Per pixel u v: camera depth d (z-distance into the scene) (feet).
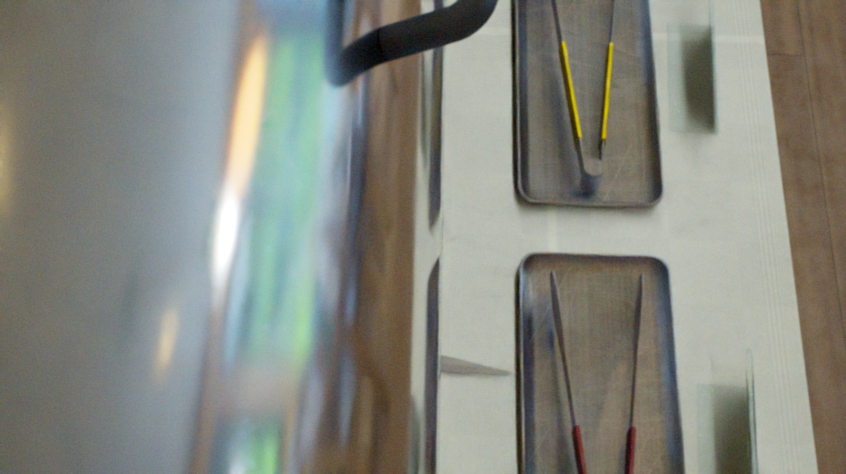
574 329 2.649
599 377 2.602
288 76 1.456
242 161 1.362
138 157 1.279
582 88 2.923
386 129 1.603
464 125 2.876
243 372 1.271
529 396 2.572
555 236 2.755
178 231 1.276
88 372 1.165
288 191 1.399
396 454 1.467
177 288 1.251
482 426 2.555
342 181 1.482
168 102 1.325
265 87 1.421
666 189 2.816
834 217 5.758
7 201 1.193
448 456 2.525
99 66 1.296
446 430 2.549
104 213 1.235
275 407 1.290
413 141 1.682
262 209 1.360
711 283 2.714
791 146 5.923
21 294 1.162
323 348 1.374
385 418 1.455
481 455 2.528
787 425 2.574
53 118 1.248
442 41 1.612
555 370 2.606
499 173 2.822
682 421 2.572
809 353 5.452
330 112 1.498
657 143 2.827
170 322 1.233
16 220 1.189
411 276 1.600
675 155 2.857
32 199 1.204
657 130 2.839
